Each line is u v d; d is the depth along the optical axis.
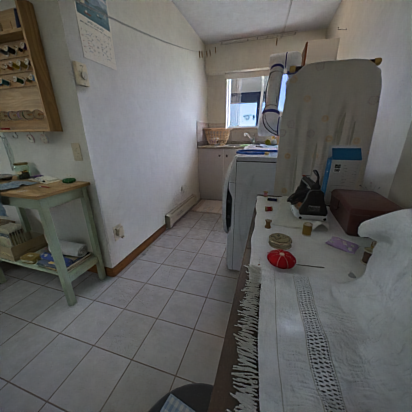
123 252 1.703
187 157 2.850
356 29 1.601
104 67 1.343
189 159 2.929
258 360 0.323
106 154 1.428
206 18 2.397
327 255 0.609
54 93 1.219
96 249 1.494
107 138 1.423
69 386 0.916
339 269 0.545
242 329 0.383
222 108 3.472
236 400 0.281
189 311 1.298
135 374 0.960
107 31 1.337
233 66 3.089
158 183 2.151
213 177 3.297
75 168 1.366
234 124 3.487
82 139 1.269
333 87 1.042
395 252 0.356
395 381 0.272
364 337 0.350
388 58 1.095
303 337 0.353
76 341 1.114
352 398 0.274
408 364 0.272
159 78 1.986
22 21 1.038
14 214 1.747
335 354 0.327
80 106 1.202
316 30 2.670
